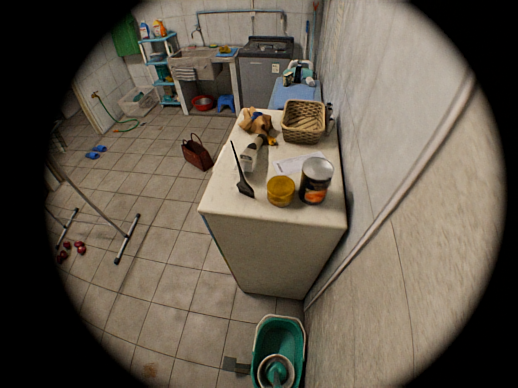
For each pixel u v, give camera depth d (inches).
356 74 25.21
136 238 65.49
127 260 60.53
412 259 10.97
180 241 65.35
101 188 79.12
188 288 56.20
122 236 65.73
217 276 58.63
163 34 88.25
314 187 20.85
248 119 31.90
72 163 89.32
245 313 52.56
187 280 57.61
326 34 63.32
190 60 88.58
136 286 55.69
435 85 9.50
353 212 21.97
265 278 41.79
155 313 51.45
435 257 9.07
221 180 25.89
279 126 33.53
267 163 27.95
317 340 32.29
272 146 30.26
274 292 51.00
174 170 85.69
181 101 106.81
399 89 13.61
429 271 9.34
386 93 15.84
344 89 31.84
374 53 18.81
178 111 116.53
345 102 30.54
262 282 44.65
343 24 35.16
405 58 12.67
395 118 14.11
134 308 51.79
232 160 28.26
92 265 58.60
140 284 56.14
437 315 8.09
